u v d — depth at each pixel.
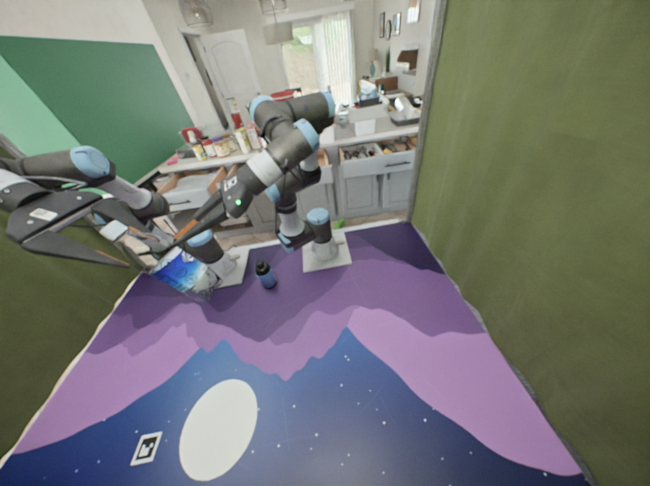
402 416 0.517
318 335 0.691
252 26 4.876
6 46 1.116
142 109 1.912
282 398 0.575
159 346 0.733
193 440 0.533
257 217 2.205
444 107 0.661
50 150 1.408
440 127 0.699
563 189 0.381
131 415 0.591
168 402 0.603
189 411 0.580
